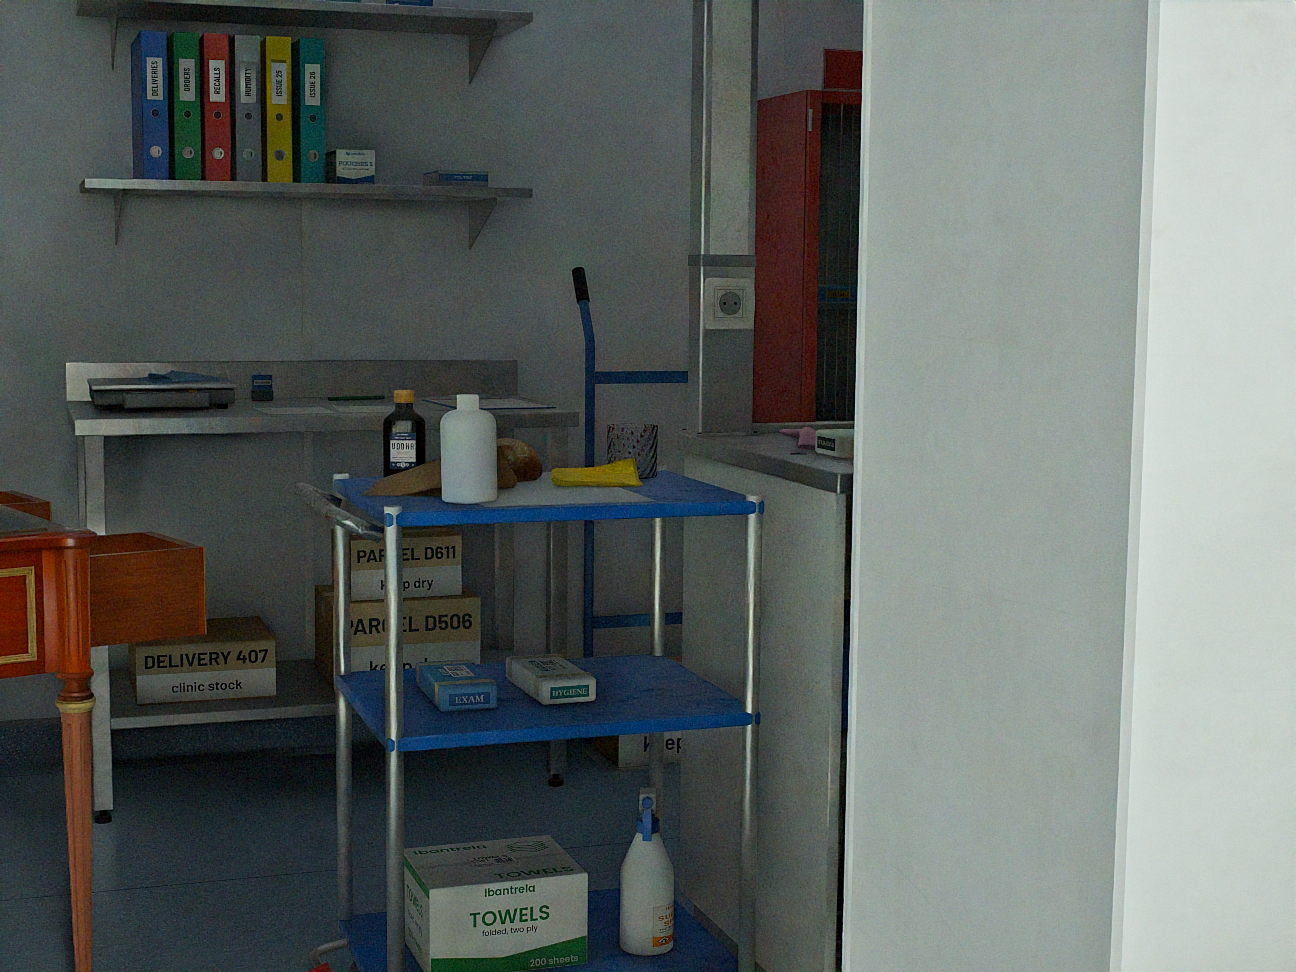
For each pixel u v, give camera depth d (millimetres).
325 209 4443
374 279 4500
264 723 4531
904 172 574
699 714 2663
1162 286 455
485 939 2709
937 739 563
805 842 2700
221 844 3781
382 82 4454
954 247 545
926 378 564
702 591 3078
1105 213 469
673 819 3989
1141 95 451
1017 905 520
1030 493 508
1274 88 459
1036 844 510
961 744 549
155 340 4349
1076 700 488
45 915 3353
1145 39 449
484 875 2736
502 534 4611
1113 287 467
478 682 2692
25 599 2855
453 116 4519
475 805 4078
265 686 4099
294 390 4451
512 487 2748
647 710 2684
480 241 4575
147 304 4334
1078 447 484
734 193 3050
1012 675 520
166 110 4015
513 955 2726
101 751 3891
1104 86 468
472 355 4600
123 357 4330
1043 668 504
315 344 4472
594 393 4472
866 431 604
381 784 4236
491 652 4617
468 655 4264
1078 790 489
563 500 2616
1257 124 458
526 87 4569
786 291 4501
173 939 3242
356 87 4435
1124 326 463
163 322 4350
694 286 3079
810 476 2623
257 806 4051
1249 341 465
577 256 4660
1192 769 474
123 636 3006
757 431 3104
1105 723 476
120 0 3957
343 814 2922
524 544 4698
